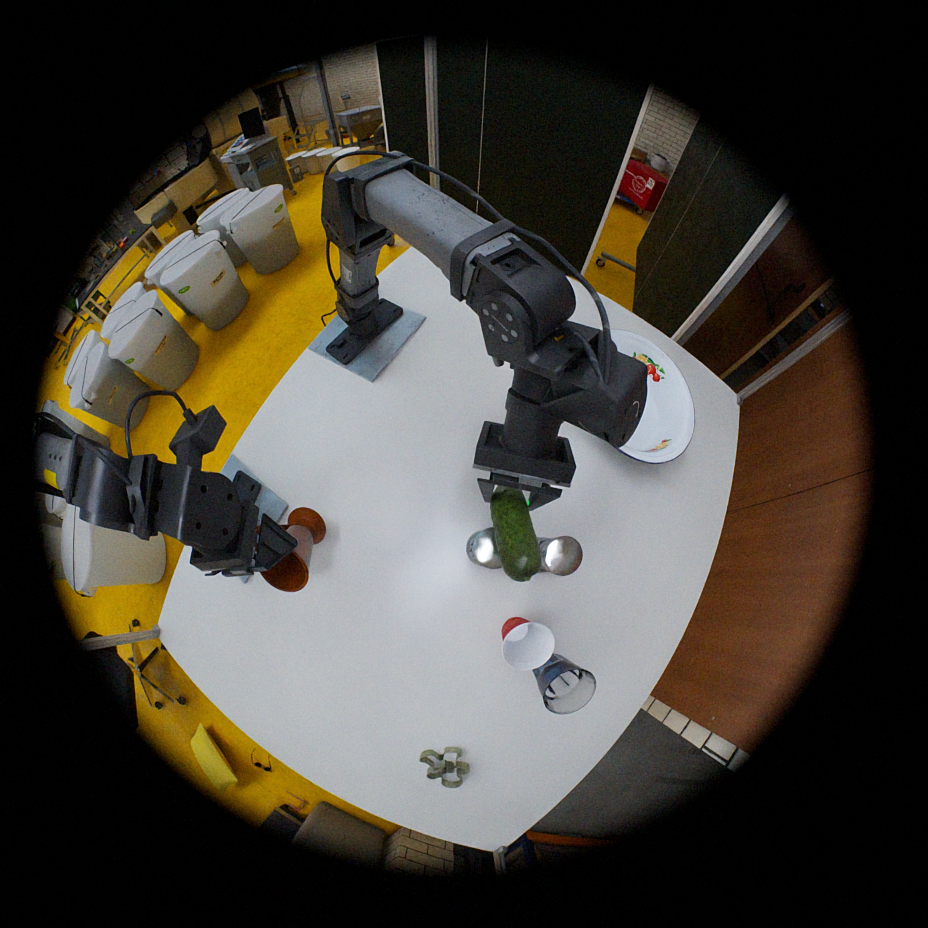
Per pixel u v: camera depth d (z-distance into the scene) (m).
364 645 0.477
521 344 0.217
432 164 0.552
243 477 0.543
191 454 0.242
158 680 0.985
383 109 0.965
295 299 1.804
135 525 0.147
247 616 0.478
